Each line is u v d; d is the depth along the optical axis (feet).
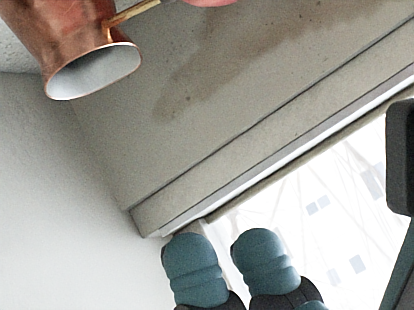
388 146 0.366
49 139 2.589
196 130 2.533
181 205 2.596
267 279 0.641
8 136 2.456
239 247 0.651
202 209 2.560
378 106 2.480
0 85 2.547
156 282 2.620
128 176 2.658
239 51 2.457
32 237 2.318
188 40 2.540
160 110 2.595
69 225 2.456
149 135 2.616
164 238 2.768
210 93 2.507
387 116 0.363
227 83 2.478
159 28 2.590
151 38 2.605
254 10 2.430
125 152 2.662
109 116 2.689
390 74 2.265
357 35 2.280
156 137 2.604
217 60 2.493
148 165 2.620
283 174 2.633
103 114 2.701
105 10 2.064
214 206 2.710
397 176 0.365
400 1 2.220
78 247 2.436
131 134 2.649
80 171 2.621
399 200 0.366
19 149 2.463
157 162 2.604
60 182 2.524
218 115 2.495
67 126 2.689
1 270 2.173
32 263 2.267
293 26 2.371
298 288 0.646
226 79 2.480
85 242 2.470
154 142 2.608
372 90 2.291
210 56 2.504
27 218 2.341
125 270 2.539
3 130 2.454
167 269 0.637
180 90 2.558
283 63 2.389
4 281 2.161
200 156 2.528
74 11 2.020
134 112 2.642
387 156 0.367
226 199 2.698
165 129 2.587
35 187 2.431
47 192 2.458
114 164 2.684
